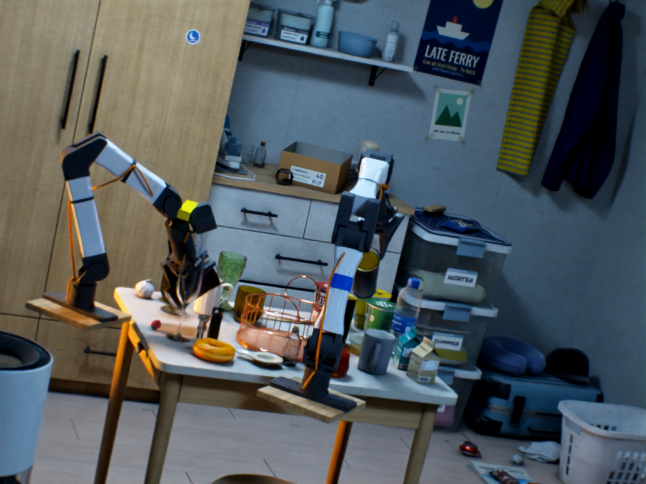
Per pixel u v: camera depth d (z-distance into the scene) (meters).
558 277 6.649
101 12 5.190
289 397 3.601
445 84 6.268
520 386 6.127
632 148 6.525
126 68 5.264
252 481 3.847
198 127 5.392
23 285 5.349
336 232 3.647
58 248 5.353
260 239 5.727
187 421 5.537
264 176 5.826
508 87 6.353
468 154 6.377
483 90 6.324
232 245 5.700
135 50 5.257
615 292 6.491
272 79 6.047
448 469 5.663
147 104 5.317
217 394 3.808
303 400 3.603
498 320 6.616
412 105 6.248
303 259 5.755
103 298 5.447
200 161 5.425
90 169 5.316
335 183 5.781
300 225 5.759
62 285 5.391
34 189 5.275
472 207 6.443
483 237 5.960
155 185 3.849
